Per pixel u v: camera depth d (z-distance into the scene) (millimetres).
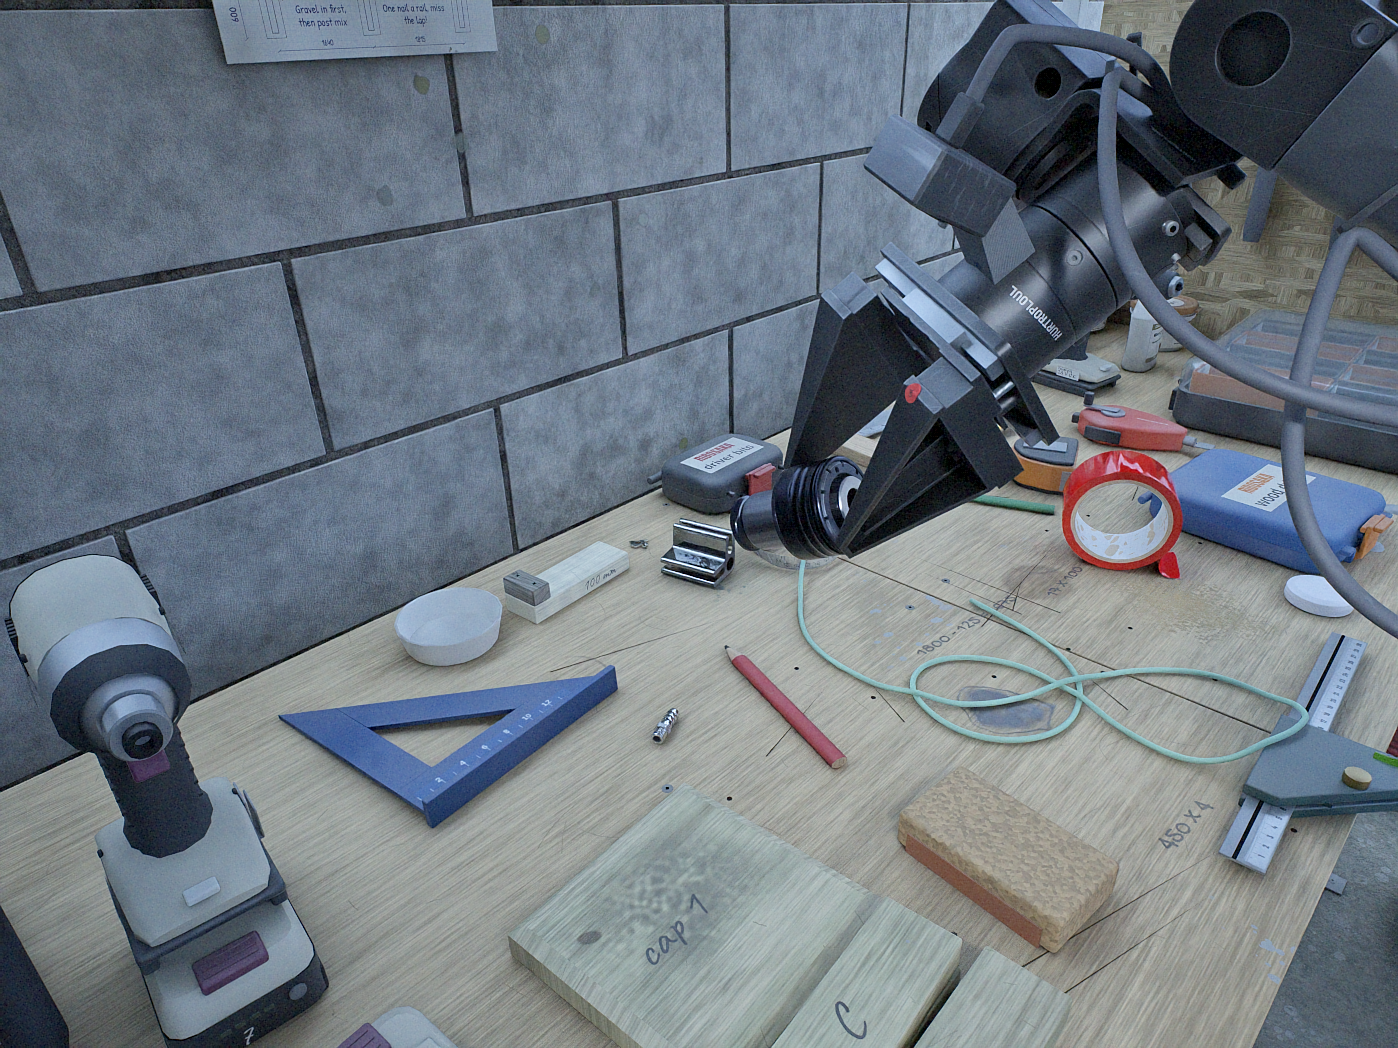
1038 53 390
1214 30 338
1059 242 391
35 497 851
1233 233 1385
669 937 500
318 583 1086
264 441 988
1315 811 587
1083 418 1131
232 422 957
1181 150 378
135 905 457
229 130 871
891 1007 441
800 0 1361
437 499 1170
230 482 975
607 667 715
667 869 541
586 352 1272
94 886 570
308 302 976
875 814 603
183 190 860
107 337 852
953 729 669
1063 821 593
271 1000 472
